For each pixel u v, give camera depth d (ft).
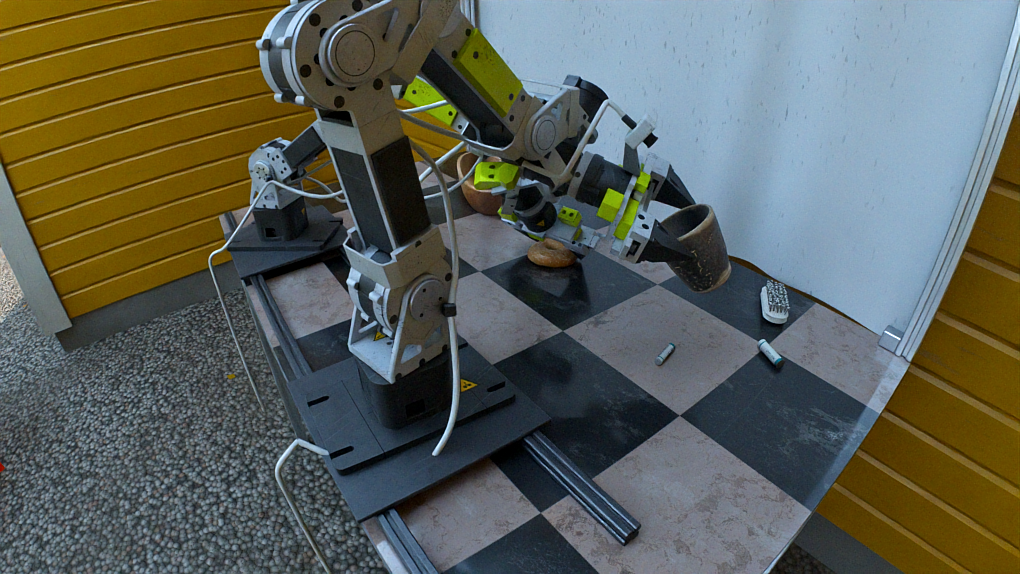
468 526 1.456
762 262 2.738
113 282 6.526
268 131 7.174
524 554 1.368
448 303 1.559
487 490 1.573
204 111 6.424
